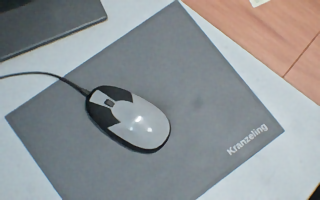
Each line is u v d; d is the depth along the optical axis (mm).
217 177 664
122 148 670
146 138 642
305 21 744
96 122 667
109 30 713
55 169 661
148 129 642
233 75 699
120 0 725
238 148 674
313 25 743
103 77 693
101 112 652
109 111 649
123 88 690
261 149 678
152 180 661
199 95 691
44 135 671
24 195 655
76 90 687
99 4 710
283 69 726
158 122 647
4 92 687
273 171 672
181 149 672
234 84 696
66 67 698
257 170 671
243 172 670
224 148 674
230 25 740
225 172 666
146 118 643
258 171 671
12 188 657
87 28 713
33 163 665
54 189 658
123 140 653
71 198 653
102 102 658
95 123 677
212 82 695
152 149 653
